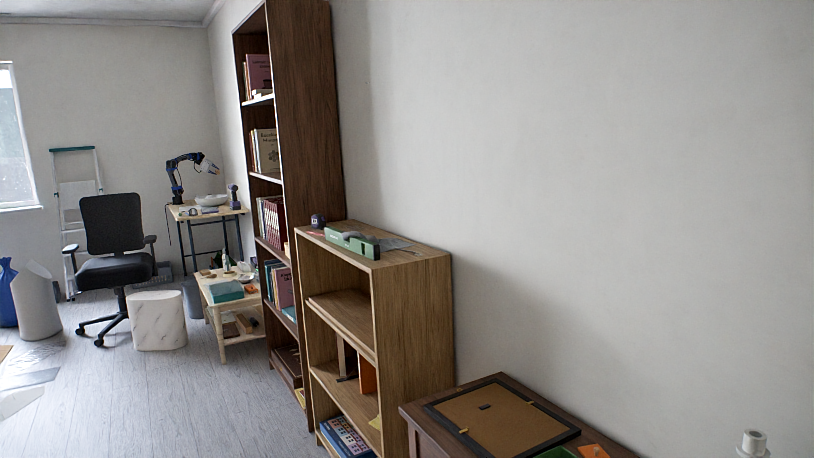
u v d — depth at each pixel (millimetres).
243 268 3863
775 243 793
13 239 4722
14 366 3394
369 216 2200
